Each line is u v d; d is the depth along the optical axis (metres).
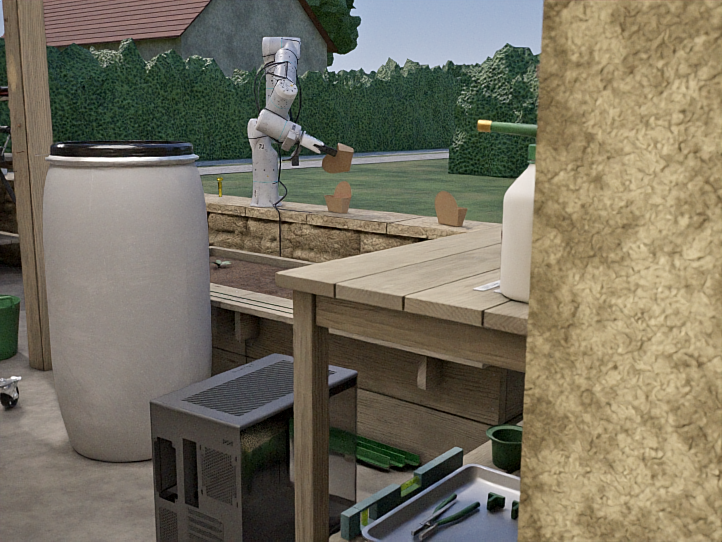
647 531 0.792
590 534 0.832
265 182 3.921
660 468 0.774
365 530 1.483
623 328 0.777
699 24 0.693
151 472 2.395
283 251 3.833
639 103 0.735
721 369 0.724
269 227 3.880
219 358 2.962
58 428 2.723
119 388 2.366
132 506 2.188
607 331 0.788
